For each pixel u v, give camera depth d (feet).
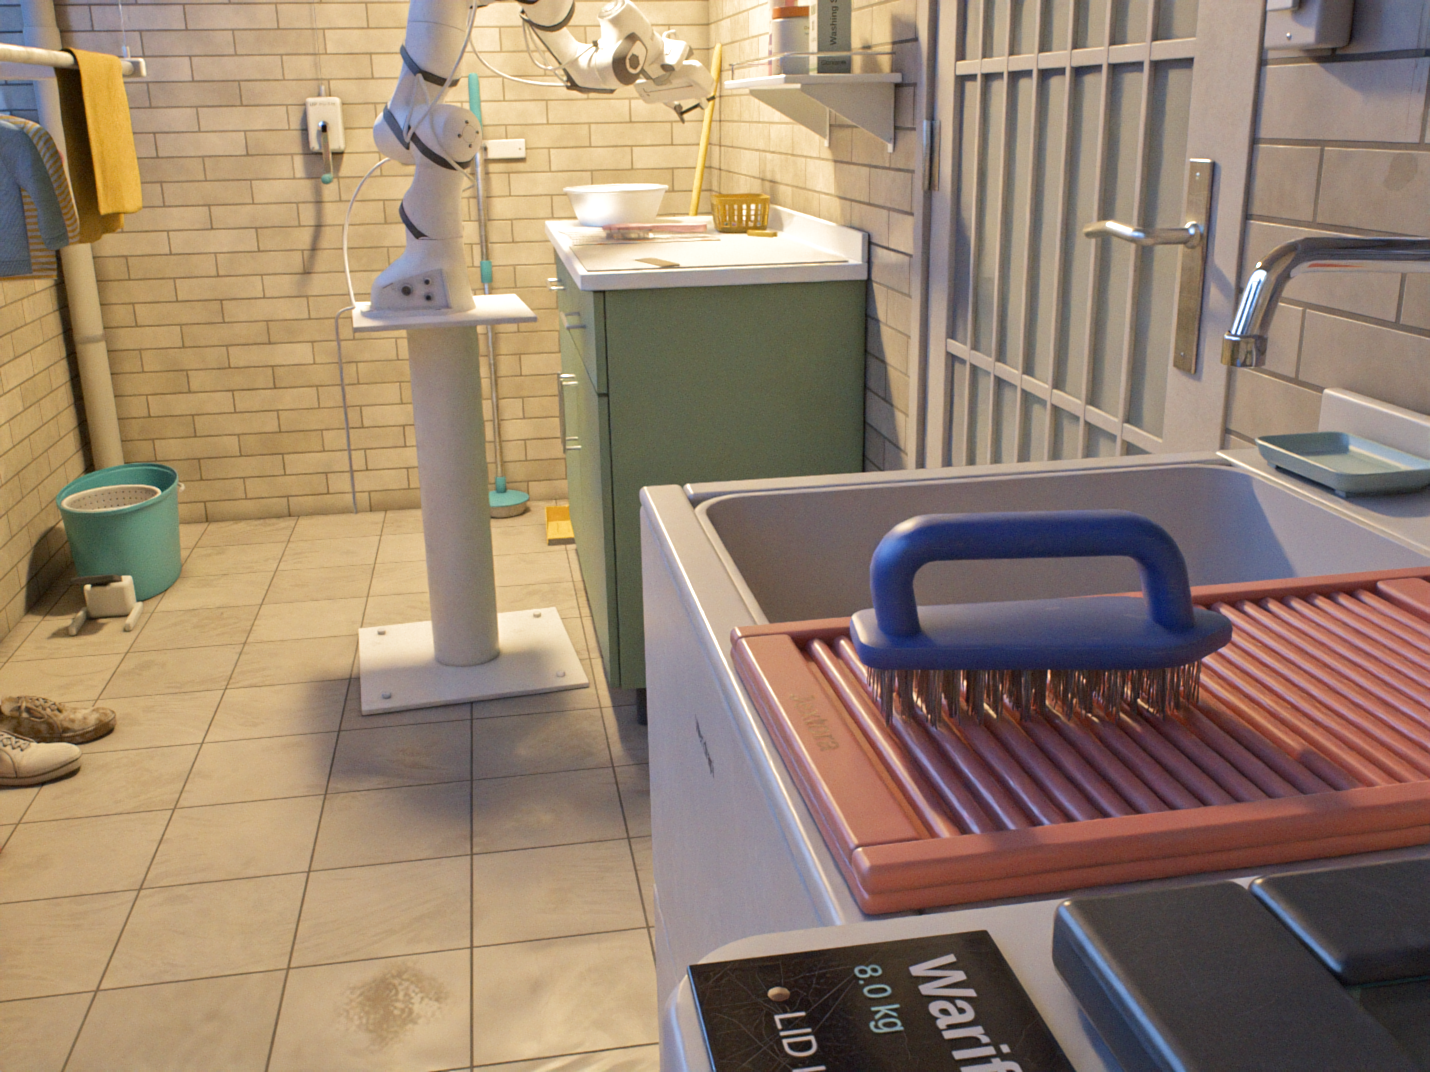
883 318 7.425
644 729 8.299
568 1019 5.666
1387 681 1.972
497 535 12.153
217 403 12.422
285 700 8.813
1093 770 1.716
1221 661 2.029
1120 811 1.611
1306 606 2.243
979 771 1.710
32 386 10.958
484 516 9.009
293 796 7.569
